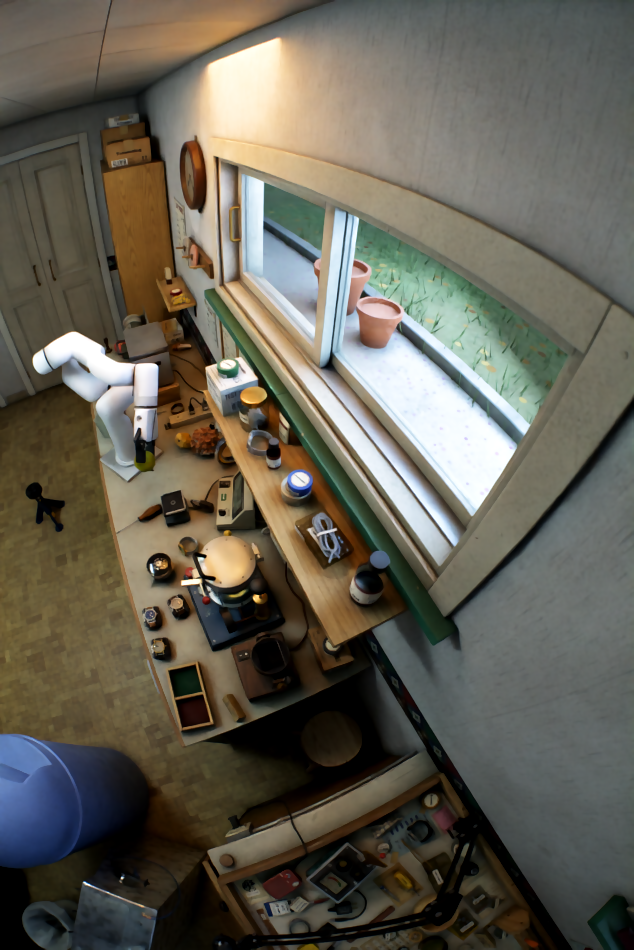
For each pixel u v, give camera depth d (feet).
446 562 2.003
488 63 0.691
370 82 1.115
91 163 6.267
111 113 5.555
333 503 2.821
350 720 4.239
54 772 2.683
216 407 3.351
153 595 3.870
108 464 4.827
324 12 1.025
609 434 0.943
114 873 2.466
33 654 5.713
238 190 3.186
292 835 2.467
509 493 1.380
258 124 2.028
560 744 1.419
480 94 0.790
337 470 2.689
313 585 2.433
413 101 1.015
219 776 4.946
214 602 3.793
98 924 1.739
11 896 2.538
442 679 2.388
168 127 4.067
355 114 1.293
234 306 3.740
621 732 1.066
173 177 4.615
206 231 3.930
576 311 0.885
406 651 2.791
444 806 2.633
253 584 3.177
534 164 0.796
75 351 3.732
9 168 5.290
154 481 4.762
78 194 6.681
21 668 5.505
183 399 5.704
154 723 5.354
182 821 4.402
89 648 5.974
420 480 2.414
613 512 1.009
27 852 1.856
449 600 1.982
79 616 6.307
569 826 1.382
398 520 2.335
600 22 0.341
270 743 5.358
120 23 0.978
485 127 0.855
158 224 5.606
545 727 1.510
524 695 1.626
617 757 1.083
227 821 4.493
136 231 5.512
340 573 2.494
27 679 5.408
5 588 6.388
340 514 2.768
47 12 0.573
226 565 3.460
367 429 2.652
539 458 1.198
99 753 4.160
